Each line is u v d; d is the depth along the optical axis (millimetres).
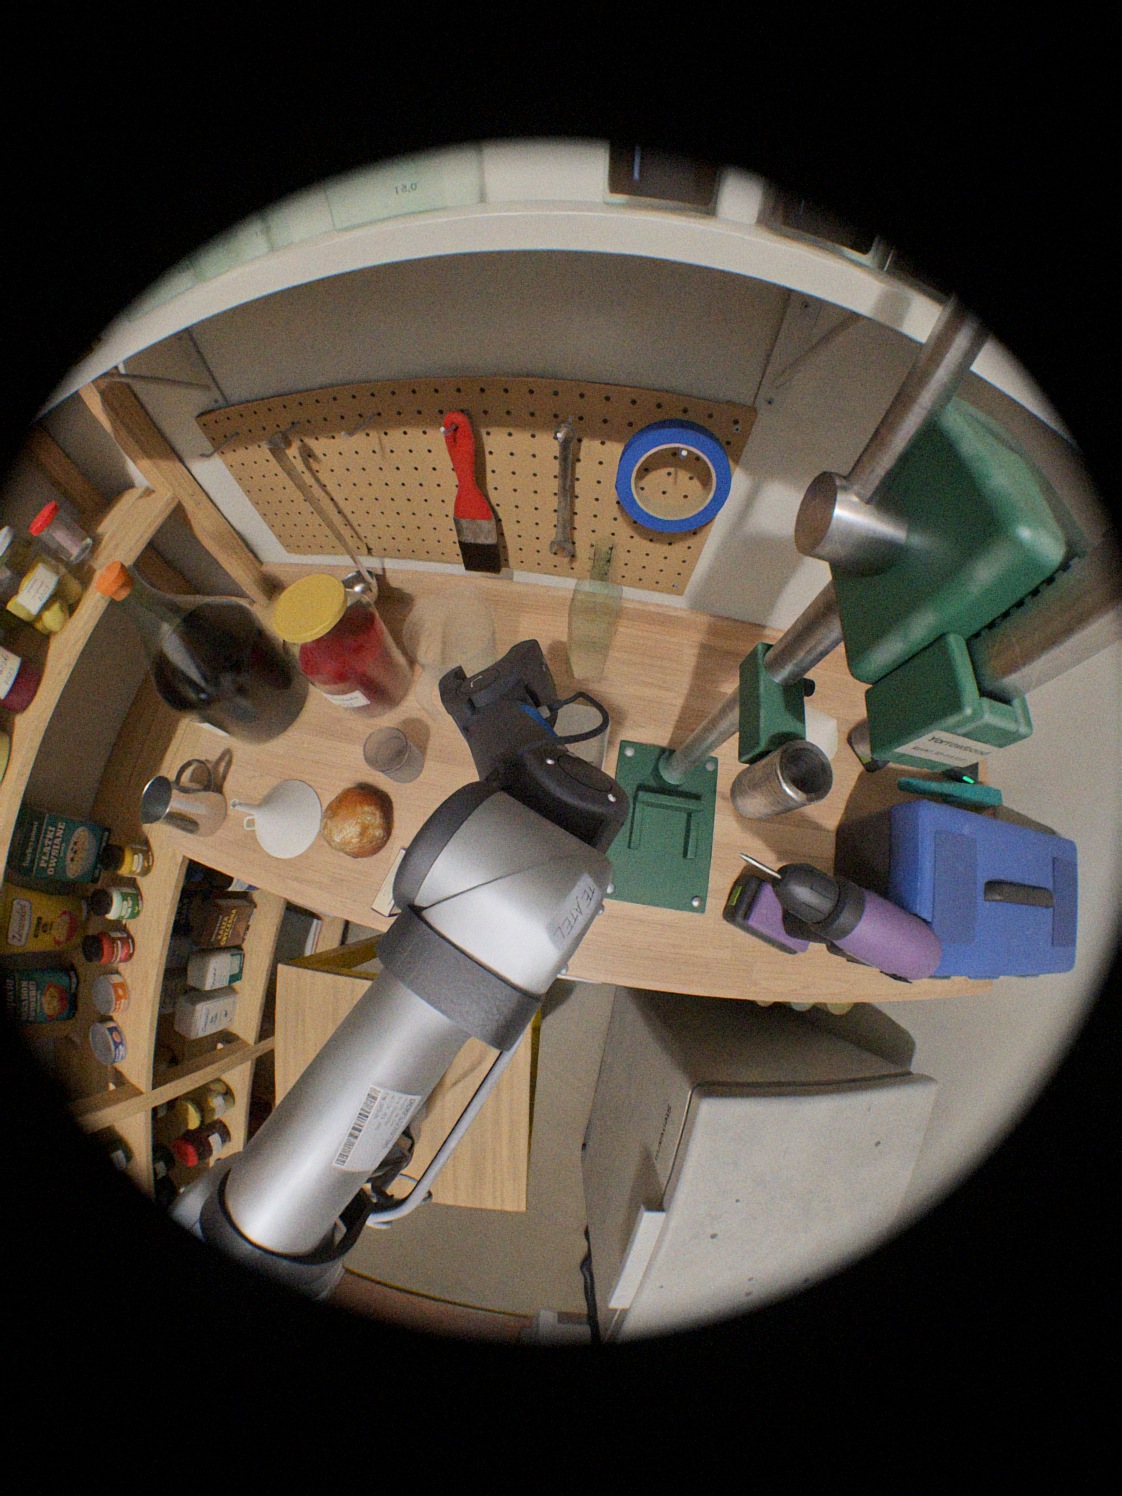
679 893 497
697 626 602
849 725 587
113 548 388
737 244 88
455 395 328
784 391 265
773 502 386
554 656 633
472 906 124
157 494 457
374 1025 106
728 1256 324
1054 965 276
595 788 200
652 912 501
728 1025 772
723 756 572
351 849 488
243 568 610
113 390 257
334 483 452
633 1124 658
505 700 309
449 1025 112
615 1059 952
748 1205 361
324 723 599
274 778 568
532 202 136
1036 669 73
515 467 405
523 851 135
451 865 129
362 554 587
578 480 408
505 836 137
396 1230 872
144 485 458
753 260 93
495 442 377
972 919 312
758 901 447
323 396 330
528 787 196
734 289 200
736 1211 359
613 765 570
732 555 476
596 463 383
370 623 516
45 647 333
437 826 134
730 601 558
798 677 245
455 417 321
